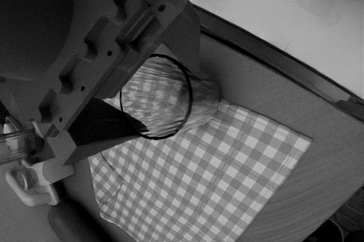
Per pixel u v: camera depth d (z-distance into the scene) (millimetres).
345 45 216
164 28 81
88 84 81
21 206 459
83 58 75
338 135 178
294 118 195
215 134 237
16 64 71
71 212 377
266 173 216
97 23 74
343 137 177
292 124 197
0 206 433
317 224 200
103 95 91
